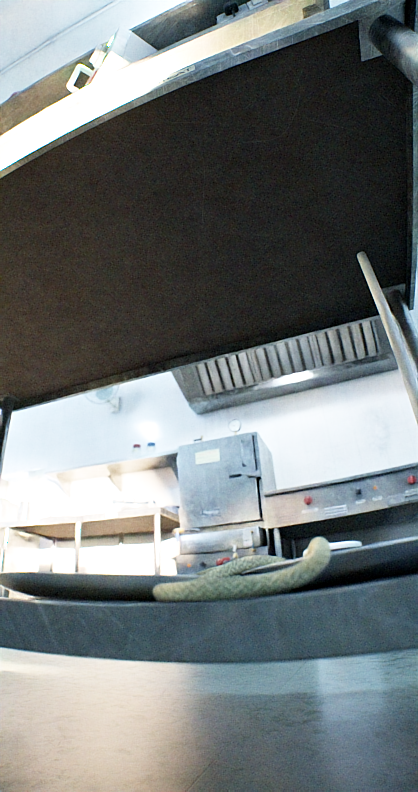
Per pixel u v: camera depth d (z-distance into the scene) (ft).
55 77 3.441
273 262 2.702
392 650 0.490
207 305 3.061
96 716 2.155
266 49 1.472
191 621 0.619
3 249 2.473
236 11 2.829
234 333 3.370
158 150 1.977
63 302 2.953
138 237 2.480
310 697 2.395
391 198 2.237
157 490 11.217
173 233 2.466
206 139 1.933
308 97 1.733
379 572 0.808
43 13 7.102
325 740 1.599
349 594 0.551
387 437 9.439
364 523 7.970
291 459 10.170
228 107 1.784
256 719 2.019
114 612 0.674
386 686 2.407
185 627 0.618
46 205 2.221
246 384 11.066
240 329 3.327
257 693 2.670
